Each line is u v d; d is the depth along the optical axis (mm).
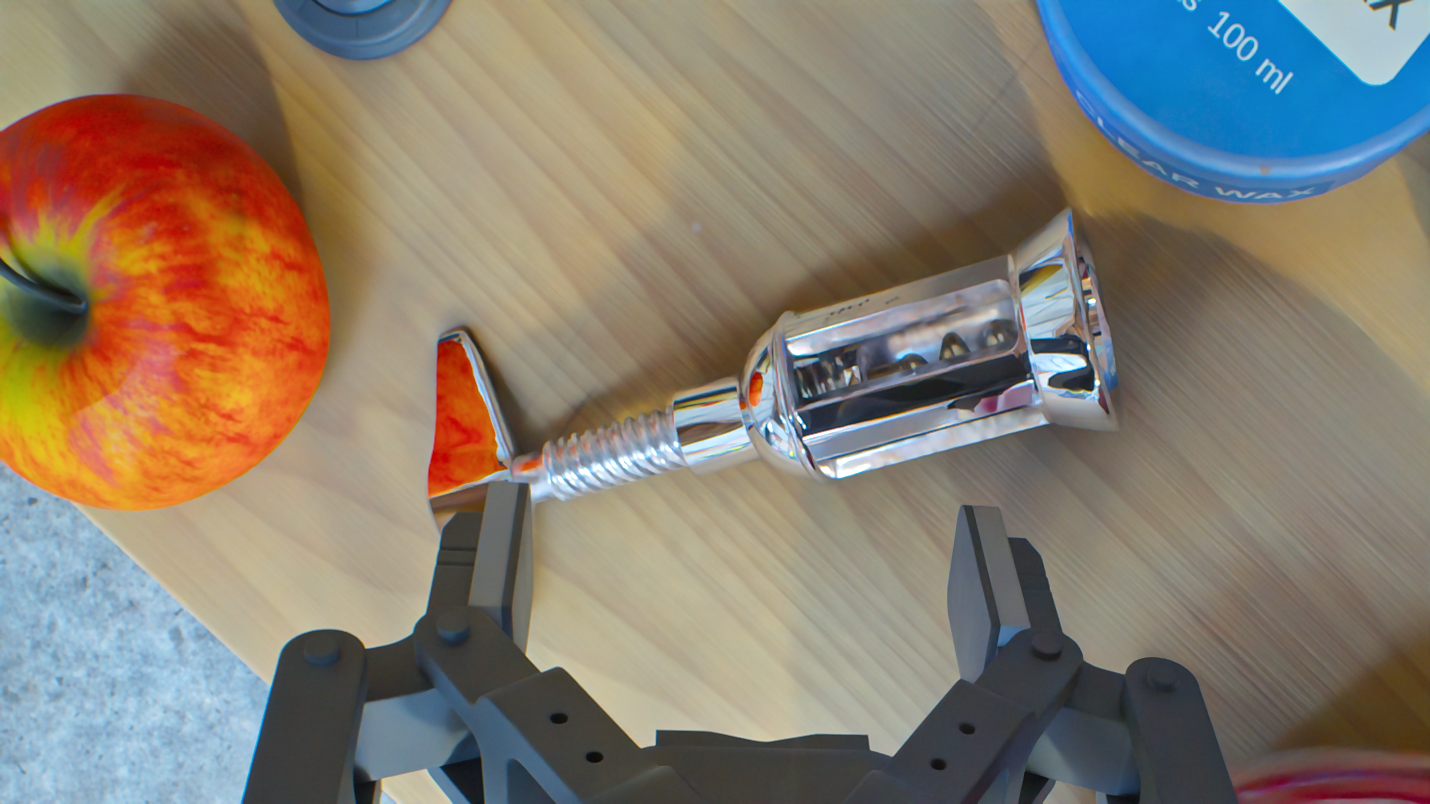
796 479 326
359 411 331
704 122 315
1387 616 322
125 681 1083
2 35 323
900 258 317
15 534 1071
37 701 1091
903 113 312
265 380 289
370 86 319
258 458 308
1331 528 320
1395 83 270
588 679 337
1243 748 329
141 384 273
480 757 241
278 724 211
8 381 271
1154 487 321
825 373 300
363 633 339
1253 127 273
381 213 323
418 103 319
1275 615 324
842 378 299
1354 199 308
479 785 237
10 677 1089
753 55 312
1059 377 281
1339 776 272
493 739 217
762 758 222
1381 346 313
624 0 312
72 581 1073
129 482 286
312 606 339
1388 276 310
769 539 329
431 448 331
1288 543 321
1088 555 324
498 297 325
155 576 341
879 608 330
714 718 337
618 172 318
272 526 337
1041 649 246
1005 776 232
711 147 316
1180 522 322
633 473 315
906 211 315
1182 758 235
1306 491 319
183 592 341
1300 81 271
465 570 250
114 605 1074
